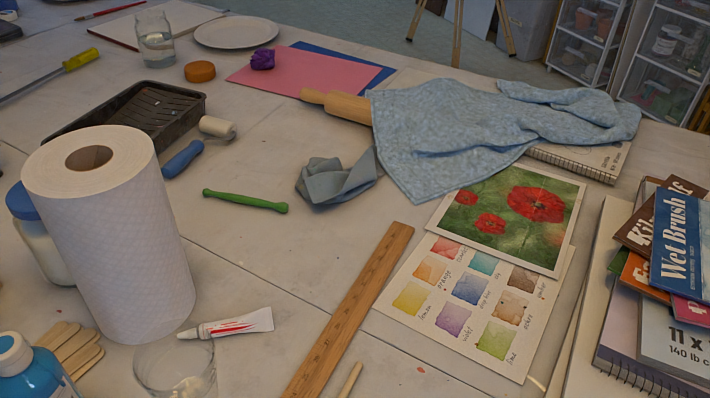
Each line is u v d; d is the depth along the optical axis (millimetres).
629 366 500
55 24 1356
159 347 571
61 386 424
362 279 650
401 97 1035
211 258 682
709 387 483
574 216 760
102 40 1271
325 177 769
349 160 870
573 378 512
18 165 841
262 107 1009
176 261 554
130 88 960
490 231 729
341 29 3271
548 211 768
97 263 480
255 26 1345
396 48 3042
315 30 3249
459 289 646
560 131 878
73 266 491
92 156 496
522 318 611
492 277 663
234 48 1240
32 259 673
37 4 1484
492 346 578
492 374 552
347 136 930
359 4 3671
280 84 1083
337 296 635
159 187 497
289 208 767
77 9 1452
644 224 625
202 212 756
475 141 843
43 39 1272
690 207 648
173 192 792
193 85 1080
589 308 585
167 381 537
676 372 493
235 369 551
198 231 723
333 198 766
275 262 679
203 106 950
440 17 3489
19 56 1190
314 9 3568
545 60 2897
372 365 559
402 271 668
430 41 3141
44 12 1430
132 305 528
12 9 1415
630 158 892
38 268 660
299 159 869
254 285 646
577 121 932
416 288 646
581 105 965
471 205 776
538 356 570
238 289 640
